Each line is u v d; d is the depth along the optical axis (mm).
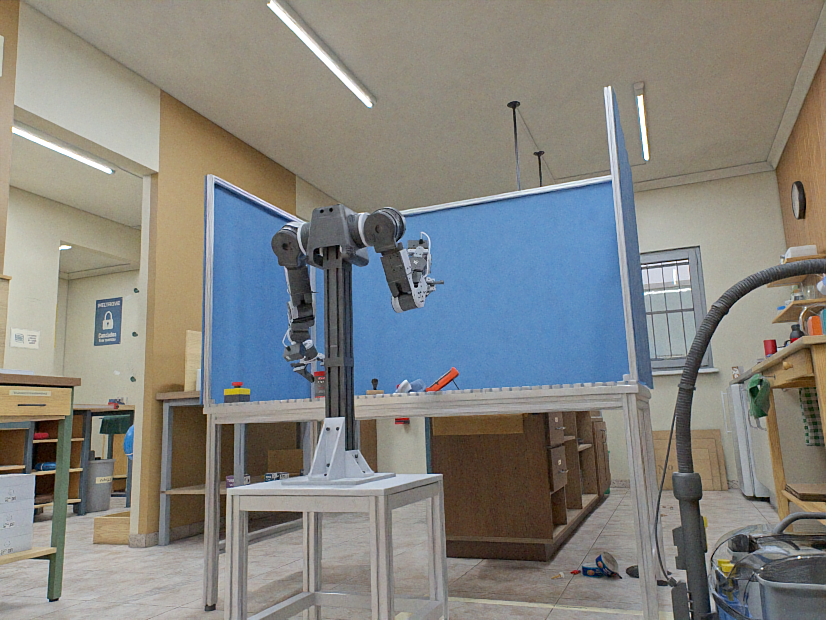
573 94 4343
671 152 5365
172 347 3960
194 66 3856
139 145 3873
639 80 4201
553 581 2526
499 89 4238
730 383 5378
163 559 3270
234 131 4698
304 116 4507
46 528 4600
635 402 1848
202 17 3408
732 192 5756
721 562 1344
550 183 5953
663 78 4190
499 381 2806
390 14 3431
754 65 4087
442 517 1840
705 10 3513
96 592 2649
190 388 3775
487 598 2315
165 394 3762
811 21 3662
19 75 3188
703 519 1342
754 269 5602
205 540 2336
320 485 1652
